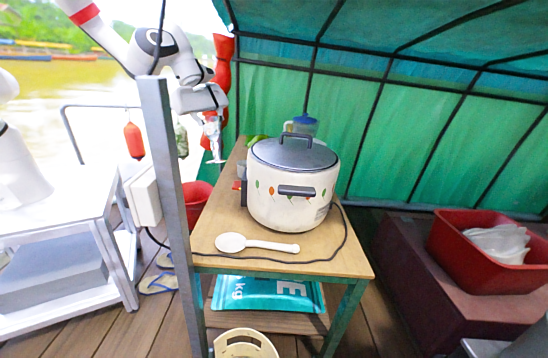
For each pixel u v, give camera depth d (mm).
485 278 688
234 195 747
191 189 1431
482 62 1193
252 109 1458
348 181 1625
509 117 1382
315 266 507
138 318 866
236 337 833
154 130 302
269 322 735
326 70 1228
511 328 694
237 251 512
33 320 713
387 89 1313
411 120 1412
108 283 835
